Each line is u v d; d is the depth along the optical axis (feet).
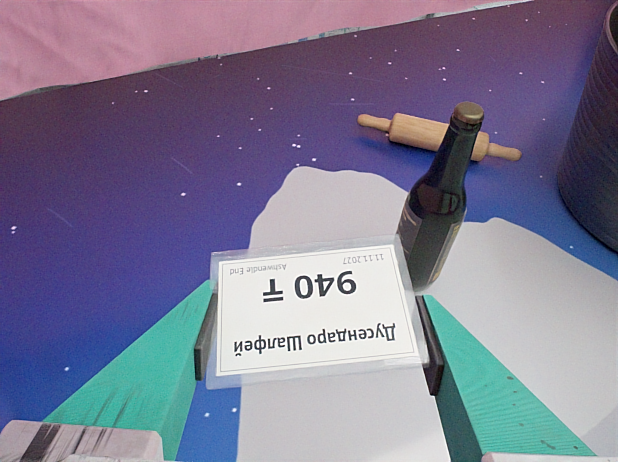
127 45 2.617
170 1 2.572
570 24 3.431
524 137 2.547
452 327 0.457
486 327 1.799
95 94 2.583
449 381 0.402
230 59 2.870
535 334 1.790
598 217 2.012
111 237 1.972
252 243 1.993
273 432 1.515
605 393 1.653
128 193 2.133
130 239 1.971
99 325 1.717
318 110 2.594
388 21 3.231
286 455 1.473
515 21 3.403
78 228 1.992
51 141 2.325
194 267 1.900
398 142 2.418
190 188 2.173
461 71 2.929
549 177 2.355
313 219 2.095
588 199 2.026
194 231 2.016
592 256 2.047
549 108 2.734
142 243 1.961
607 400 1.637
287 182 2.231
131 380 0.364
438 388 0.429
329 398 1.595
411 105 2.672
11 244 1.921
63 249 1.920
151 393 0.353
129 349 0.397
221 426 1.518
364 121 2.420
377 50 3.029
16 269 1.847
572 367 1.711
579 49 3.202
